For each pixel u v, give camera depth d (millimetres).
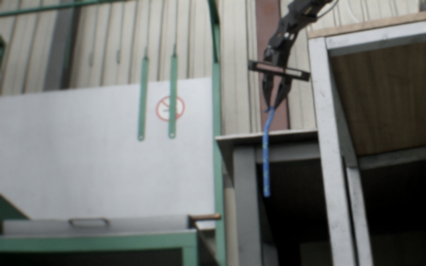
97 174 1964
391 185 1678
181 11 2544
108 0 2042
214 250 1897
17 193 1904
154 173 1978
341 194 739
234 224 1948
